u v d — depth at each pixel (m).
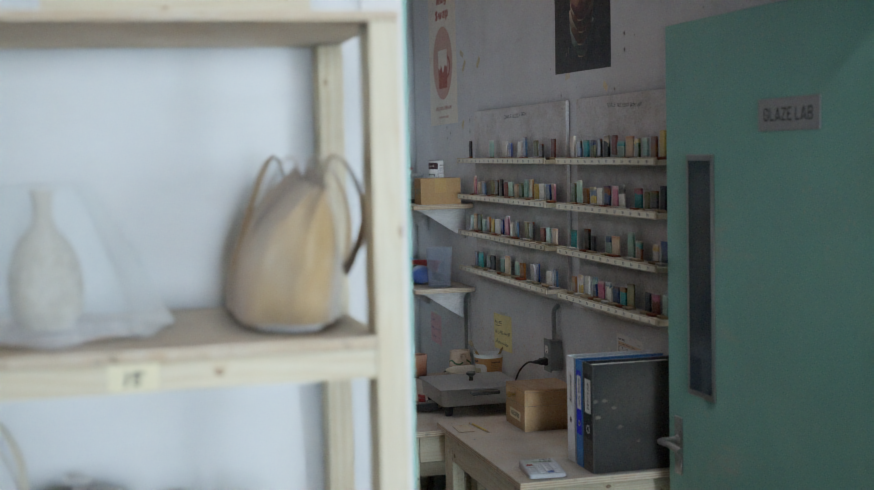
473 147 5.596
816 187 2.762
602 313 4.226
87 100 2.022
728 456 3.194
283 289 1.731
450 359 5.463
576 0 4.374
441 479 6.336
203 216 2.076
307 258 1.706
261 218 1.825
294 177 1.841
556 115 4.560
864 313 2.609
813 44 2.750
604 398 3.601
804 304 2.827
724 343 3.191
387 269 1.706
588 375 3.613
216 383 1.662
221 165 2.078
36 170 2.009
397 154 1.699
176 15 1.618
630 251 3.907
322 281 1.737
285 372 1.683
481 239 5.481
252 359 1.671
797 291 2.853
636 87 3.936
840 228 2.680
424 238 6.465
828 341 2.741
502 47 5.160
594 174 4.244
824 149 2.726
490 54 5.313
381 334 1.709
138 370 1.636
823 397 2.768
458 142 5.815
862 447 2.634
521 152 4.840
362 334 1.731
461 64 5.720
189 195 2.069
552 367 4.639
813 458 2.816
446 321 6.131
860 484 2.646
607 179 4.140
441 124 6.071
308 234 1.711
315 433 2.143
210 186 2.076
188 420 2.090
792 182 2.855
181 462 2.092
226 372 1.664
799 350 2.855
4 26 1.652
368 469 2.169
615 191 4.001
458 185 5.621
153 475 2.082
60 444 2.043
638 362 3.620
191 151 2.066
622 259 3.849
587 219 4.319
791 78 2.841
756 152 3.002
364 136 1.735
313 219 1.716
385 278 1.706
